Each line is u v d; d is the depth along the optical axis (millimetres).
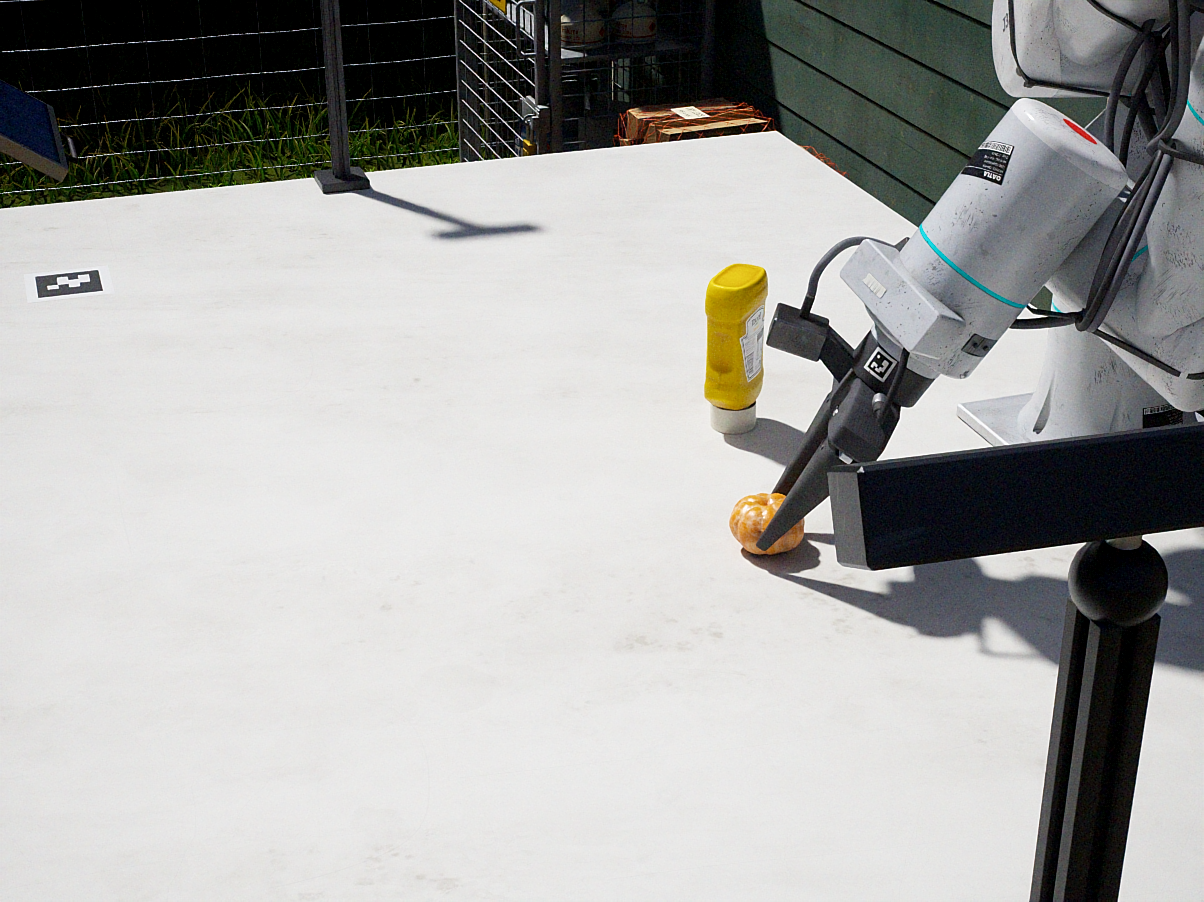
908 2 3448
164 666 1319
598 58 4241
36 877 1111
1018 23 1425
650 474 1588
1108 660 529
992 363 1799
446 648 1339
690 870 1114
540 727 1249
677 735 1240
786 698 1279
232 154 5358
